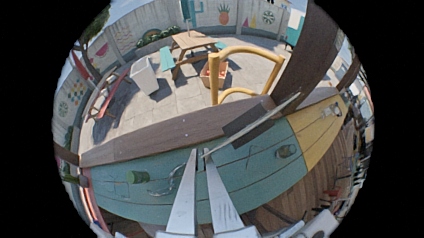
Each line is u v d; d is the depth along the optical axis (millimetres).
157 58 2738
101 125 1632
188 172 71
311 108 532
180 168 407
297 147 421
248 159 400
